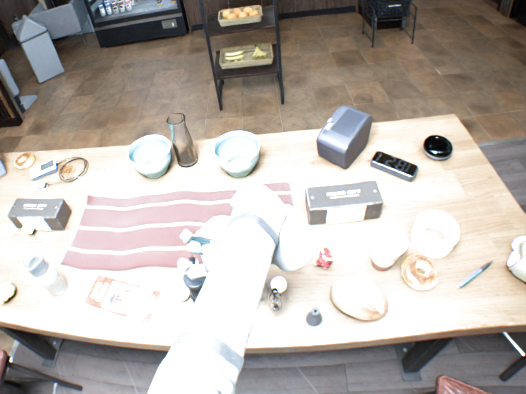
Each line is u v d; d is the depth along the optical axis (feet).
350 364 4.286
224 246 1.399
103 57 15.081
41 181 4.440
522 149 6.476
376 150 3.833
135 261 3.302
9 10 17.973
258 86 10.844
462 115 7.847
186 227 3.544
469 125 7.512
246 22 8.886
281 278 2.753
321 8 13.958
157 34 15.094
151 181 4.202
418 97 8.819
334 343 2.308
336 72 10.618
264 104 10.032
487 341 3.976
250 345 2.446
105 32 15.268
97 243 3.567
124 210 3.887
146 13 14.536
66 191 4.325
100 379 4.775
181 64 13.040
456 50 10.250
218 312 1.077
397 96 9.058
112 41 15.502
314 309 2.429
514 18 11.215
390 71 10.074
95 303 2.980
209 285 1.216
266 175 3.915
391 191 3.328
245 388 4.358
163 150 4.406
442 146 3.433
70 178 4.517
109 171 4.491
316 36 12.820
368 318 2.285
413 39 11.341
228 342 1.006
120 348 5.197
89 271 3.295
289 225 1.591
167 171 4.291
